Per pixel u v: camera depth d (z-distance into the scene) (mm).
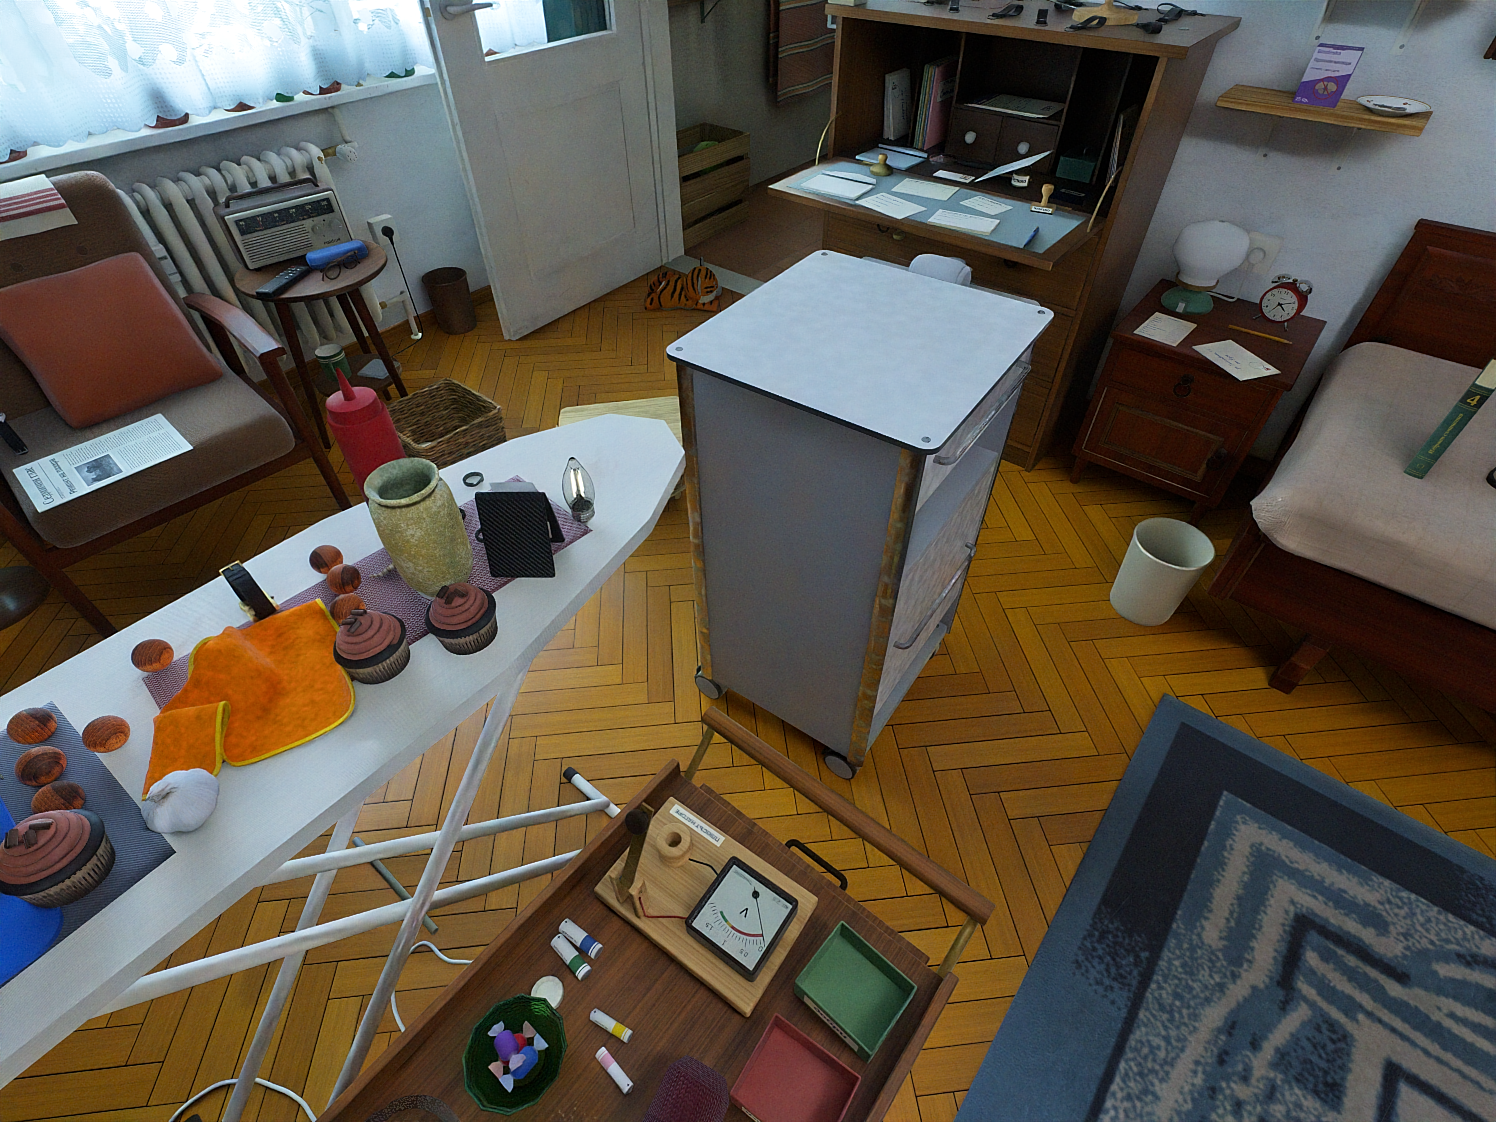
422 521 677
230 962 735
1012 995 1252
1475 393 1299
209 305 1851
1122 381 1939
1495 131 1556
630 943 757
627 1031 693
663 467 917
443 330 2923
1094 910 1341
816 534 1130
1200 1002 1235
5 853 515
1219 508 2138
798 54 3797
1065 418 2320
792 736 1612
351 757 632
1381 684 1696
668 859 776
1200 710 1650
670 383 2648
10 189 1646
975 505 1359
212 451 1712
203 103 1986
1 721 661
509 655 709
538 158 2606
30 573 1954
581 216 2864
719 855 797
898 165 2021
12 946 521
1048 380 2055
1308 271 1888
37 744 642
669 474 907
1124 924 1323
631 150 2924
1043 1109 1133
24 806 601
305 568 795
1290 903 1347
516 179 2572
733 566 1313
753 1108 657
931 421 940
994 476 1374
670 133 3065
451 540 712
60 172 1960
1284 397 2080
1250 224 1910
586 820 1480
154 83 1939
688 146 3629
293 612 734
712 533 1292
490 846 1442
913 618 1313
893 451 946
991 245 1644
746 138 3465
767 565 1251
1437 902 1346
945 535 1248
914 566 1151
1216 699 1671
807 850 888
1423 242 1685
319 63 2186
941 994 697
